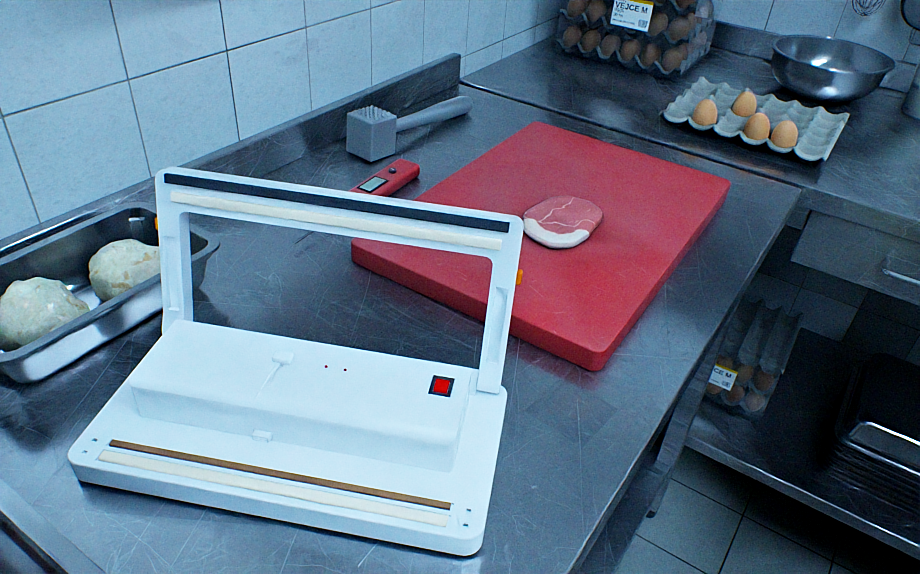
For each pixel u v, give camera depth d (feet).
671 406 2.381
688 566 5.042
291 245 2.980
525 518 1.958
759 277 6.493
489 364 2.161
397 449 1.932
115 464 1.908
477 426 2.100
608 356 2.486
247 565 1.793
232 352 2.084
